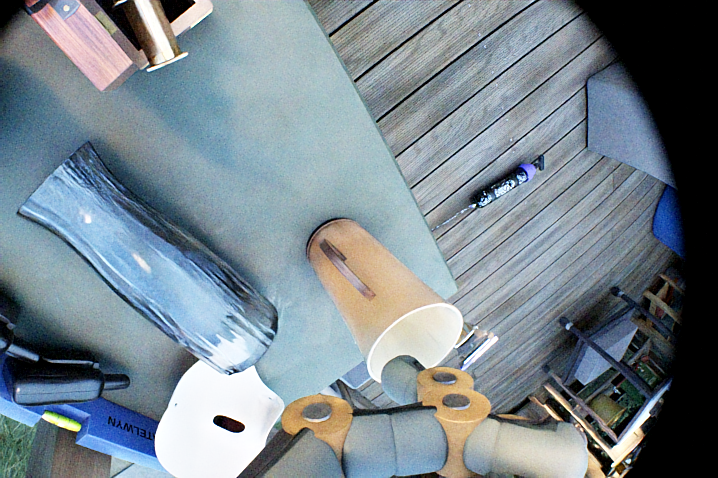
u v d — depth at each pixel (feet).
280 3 0.716
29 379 0.822
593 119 4.104
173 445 1.084
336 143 0.939
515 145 4.128
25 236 0.814
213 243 0.992
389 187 1.068
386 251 0.944
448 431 0.201
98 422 1.093
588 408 6.906
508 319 6.297
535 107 3.905
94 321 1.009
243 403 1.277
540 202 4.841
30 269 0.863
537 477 0.167
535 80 3.693
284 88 0.822
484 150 4.032
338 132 0.924
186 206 0.909
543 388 9.047
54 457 0.998
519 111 3.871
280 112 0.851
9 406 0.876
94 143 0.758
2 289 0.864
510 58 3.455
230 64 0.758
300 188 0.980
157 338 1.114
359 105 0.900
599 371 7.018
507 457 0.179
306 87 0.836
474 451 0.192
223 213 0.951
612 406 7.701
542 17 3.267
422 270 1.317
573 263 6.036
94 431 1.055
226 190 0.919
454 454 0.202
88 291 0.951
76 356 0.987
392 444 0.200
